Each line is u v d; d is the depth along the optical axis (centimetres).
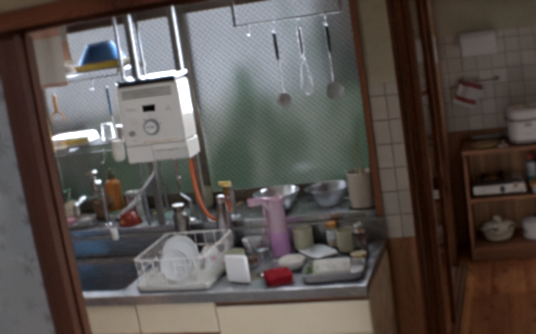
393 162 338.1
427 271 359.3
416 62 340.1
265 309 308.8
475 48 526.2
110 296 324.1
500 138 540.1
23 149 174.7
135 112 348.1
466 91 539.4
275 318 308.6
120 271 374.0
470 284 494.4
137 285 326.6
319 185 370.6
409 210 340.9
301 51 334.2
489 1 529.2
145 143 350.1
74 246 386.1
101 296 325.5
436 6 539.3
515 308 446.9
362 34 329.5
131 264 371.6
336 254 331.1
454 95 549.6
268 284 312.5
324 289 298.8
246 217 364.3
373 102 334.6
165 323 321.9
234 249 332.5
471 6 533.1
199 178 362.7
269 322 309.7
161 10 389.2
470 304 464.0
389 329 334.7
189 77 389.8
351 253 324.2
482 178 530.3
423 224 355.0
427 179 350.1
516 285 479.6
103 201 386.2
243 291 307.8
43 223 177.5
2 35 169.5
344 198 369.1
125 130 351.3
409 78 342.4
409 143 352.1
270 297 305.3
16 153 175.4
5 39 170.6
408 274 347.3
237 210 379.3
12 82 171.7
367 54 330.8
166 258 326.1
